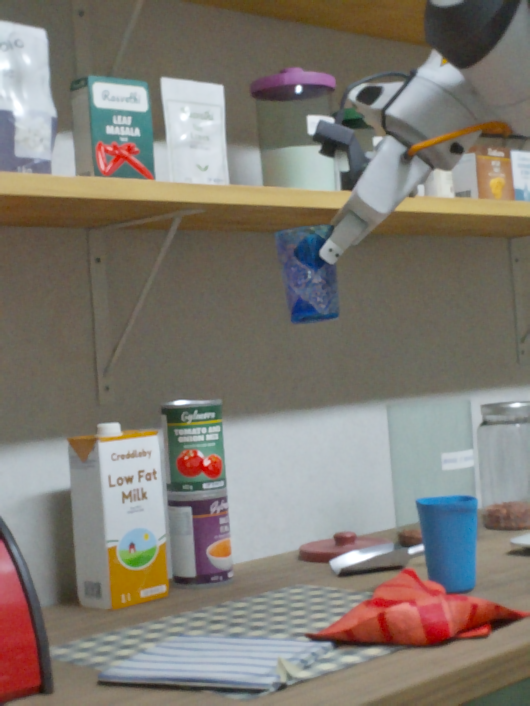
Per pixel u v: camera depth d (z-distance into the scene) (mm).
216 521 1515
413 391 1966
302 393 1795
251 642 1172
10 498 1456
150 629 1294
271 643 1161
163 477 1613
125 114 1404
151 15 1633
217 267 1693
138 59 1615
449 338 2034
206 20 1699
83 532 1433
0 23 1324
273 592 1449
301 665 1088
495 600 1327
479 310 2093
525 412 1790
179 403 1510
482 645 1138
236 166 1726
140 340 1597
